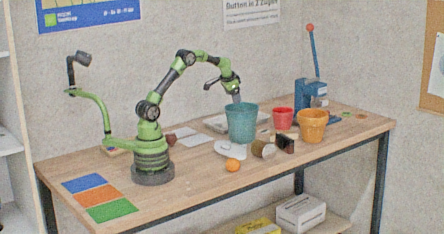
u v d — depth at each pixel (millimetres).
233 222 2978
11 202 2159
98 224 1704
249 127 2308
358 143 2467
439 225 2470
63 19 2133
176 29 2486
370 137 2516
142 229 1824
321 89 2501
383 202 2752
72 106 2266
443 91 2291
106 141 2045
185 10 2489
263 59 2867
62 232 2386
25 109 2139
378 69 2595
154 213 1794
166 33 2459
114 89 2369
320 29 2865
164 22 2437
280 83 2991
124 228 1734
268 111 2758
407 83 2465
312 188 3210
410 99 2471
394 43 2477
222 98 2762
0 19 1677
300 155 2189
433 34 2271
